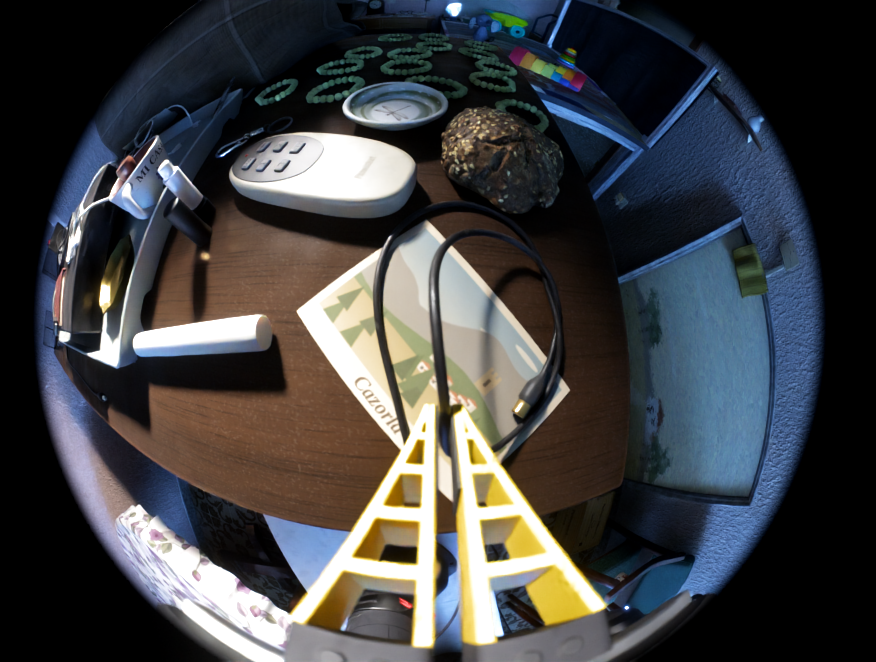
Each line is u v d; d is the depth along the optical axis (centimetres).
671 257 71.0
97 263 7.3
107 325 9.4
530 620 54.0
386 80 20.3
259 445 11.6
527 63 55.6
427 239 15.3
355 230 15.1
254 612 16.0
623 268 113.1
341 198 13.4
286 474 11.4
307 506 11.1
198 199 12.0
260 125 17.2
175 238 13.6
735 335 39.6
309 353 13.2
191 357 12.0
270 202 14.4
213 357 12.3
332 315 13.7
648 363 85.3
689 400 59.2
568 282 15.8
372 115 17.0
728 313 43.4
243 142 16.1
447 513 11.9
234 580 22.4
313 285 14.0
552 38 79.8
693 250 58.9
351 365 13.2
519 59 55.0
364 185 13.6
